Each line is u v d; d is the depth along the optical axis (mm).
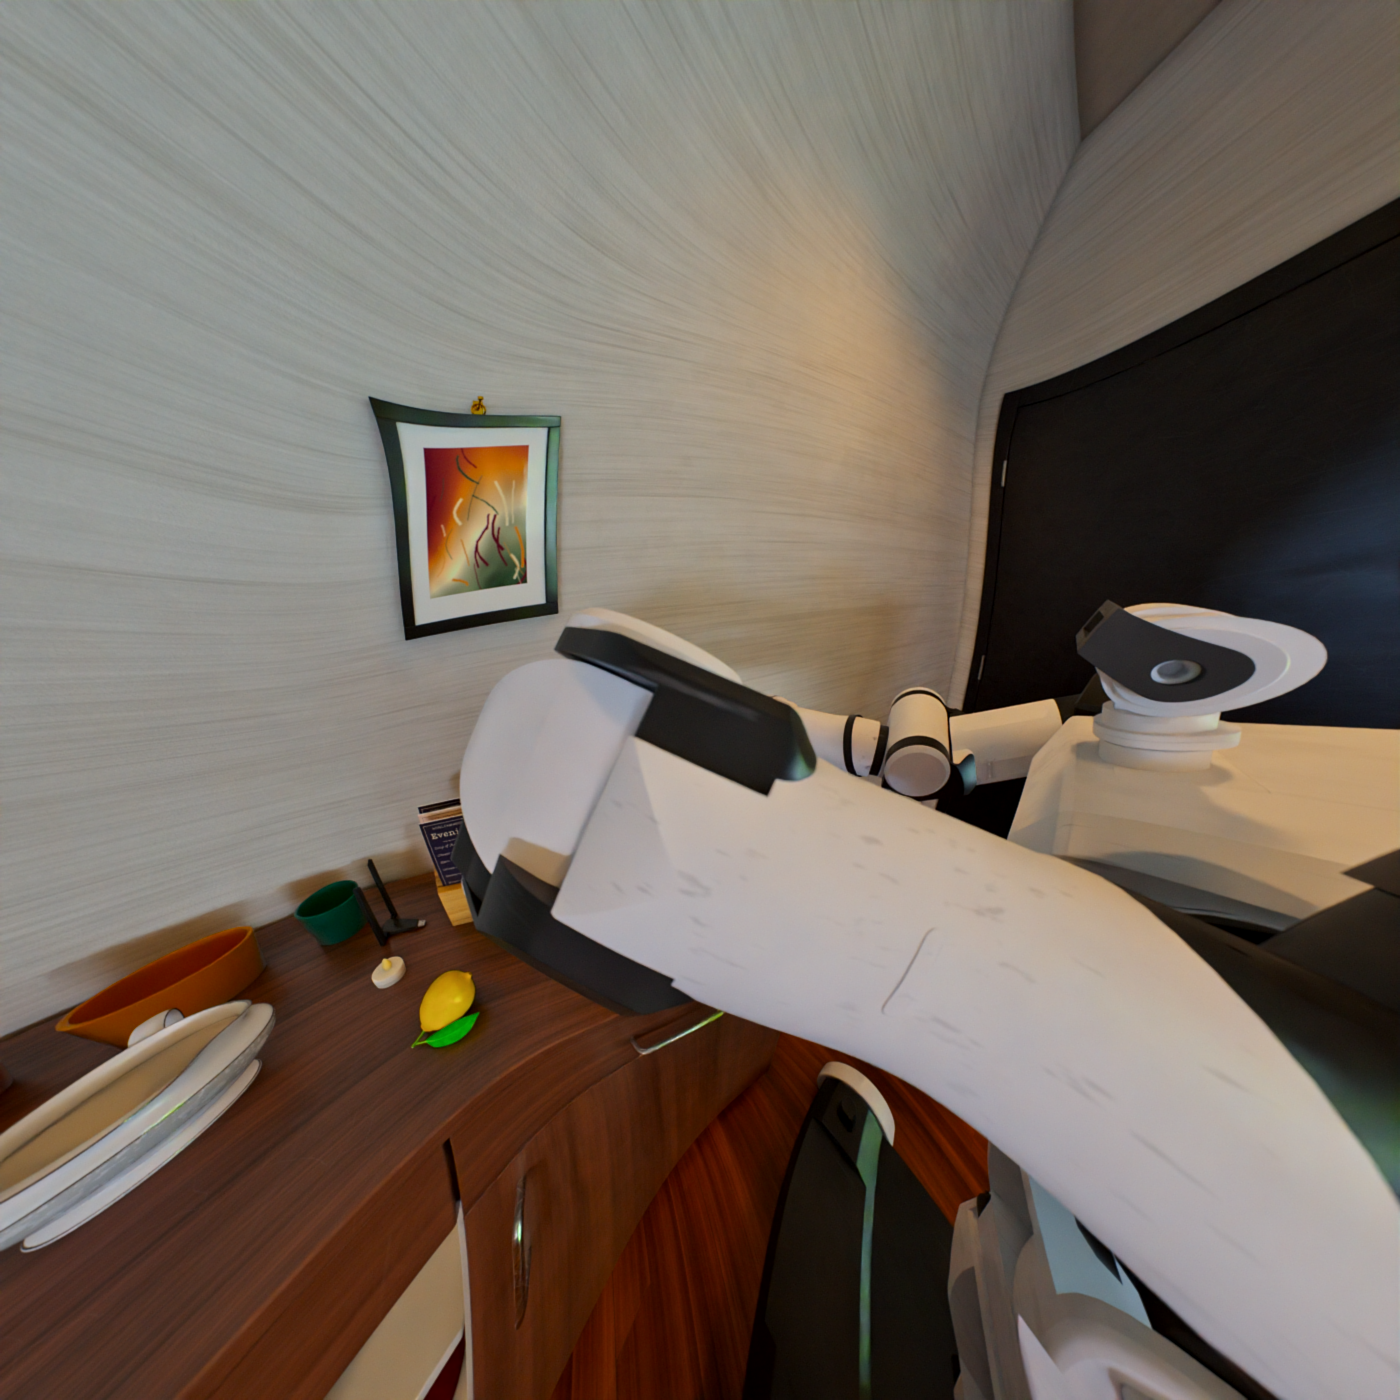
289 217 469
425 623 645
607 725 149
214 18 453
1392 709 1008
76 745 497
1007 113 1032
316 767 602
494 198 536
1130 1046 88
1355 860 184
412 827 738
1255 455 1038
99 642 478
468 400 571
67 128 431
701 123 653
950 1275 629
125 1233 424
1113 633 224
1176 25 1127
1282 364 1024
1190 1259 88
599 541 804
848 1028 98
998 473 1423
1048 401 1252
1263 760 257
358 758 642
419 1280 655
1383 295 982
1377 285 985
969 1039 91
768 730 121
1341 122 1030
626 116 599
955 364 1247
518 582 726
